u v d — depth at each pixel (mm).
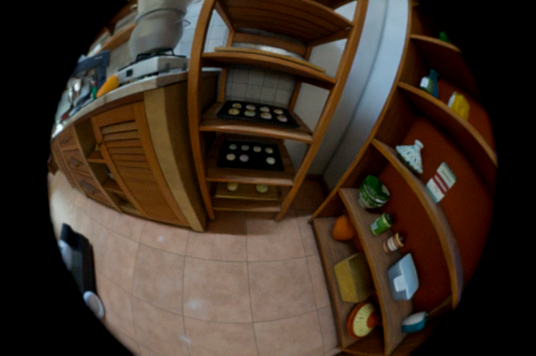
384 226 441
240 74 653
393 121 412
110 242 350
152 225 642
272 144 922
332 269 650
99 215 392
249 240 808
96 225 319
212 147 759
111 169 302
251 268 671
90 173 245
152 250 524
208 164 644
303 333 371
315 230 914
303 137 507
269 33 473
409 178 296
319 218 940
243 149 791
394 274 289
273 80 709
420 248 299
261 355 227
